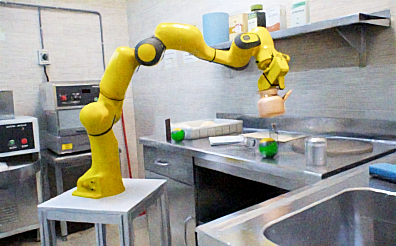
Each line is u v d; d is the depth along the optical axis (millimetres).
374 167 915
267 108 1195
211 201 1656
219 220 662
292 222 697
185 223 1612
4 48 2758
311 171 1019
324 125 1655
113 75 1270
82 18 3142
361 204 839
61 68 3043
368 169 1007
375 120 1448
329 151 1235
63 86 2509
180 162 1662
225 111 2294
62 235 2541
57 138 2518
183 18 2596
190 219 1633
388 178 871
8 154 2376
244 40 1287
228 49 2189
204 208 1630
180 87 2729
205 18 2017
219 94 2329
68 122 2920
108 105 1320
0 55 2742
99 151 1305
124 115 3447
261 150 1231
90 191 1329
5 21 2755
